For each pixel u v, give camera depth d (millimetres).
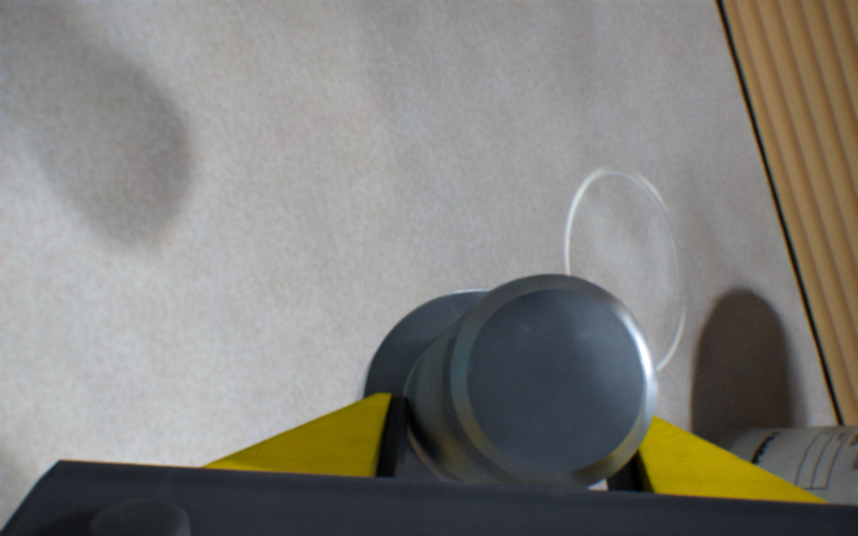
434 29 308
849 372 430
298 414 260
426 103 302
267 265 259
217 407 246
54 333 222
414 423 141
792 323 426
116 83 238
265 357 256
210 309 247
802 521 79
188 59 251
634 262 360
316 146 274
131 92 240
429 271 295
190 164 248
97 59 235
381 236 285
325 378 267
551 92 340
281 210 264
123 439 229
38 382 218
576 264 339
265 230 260
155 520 74
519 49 332
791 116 411
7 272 216
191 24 253
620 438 110
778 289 422
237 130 258
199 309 245
